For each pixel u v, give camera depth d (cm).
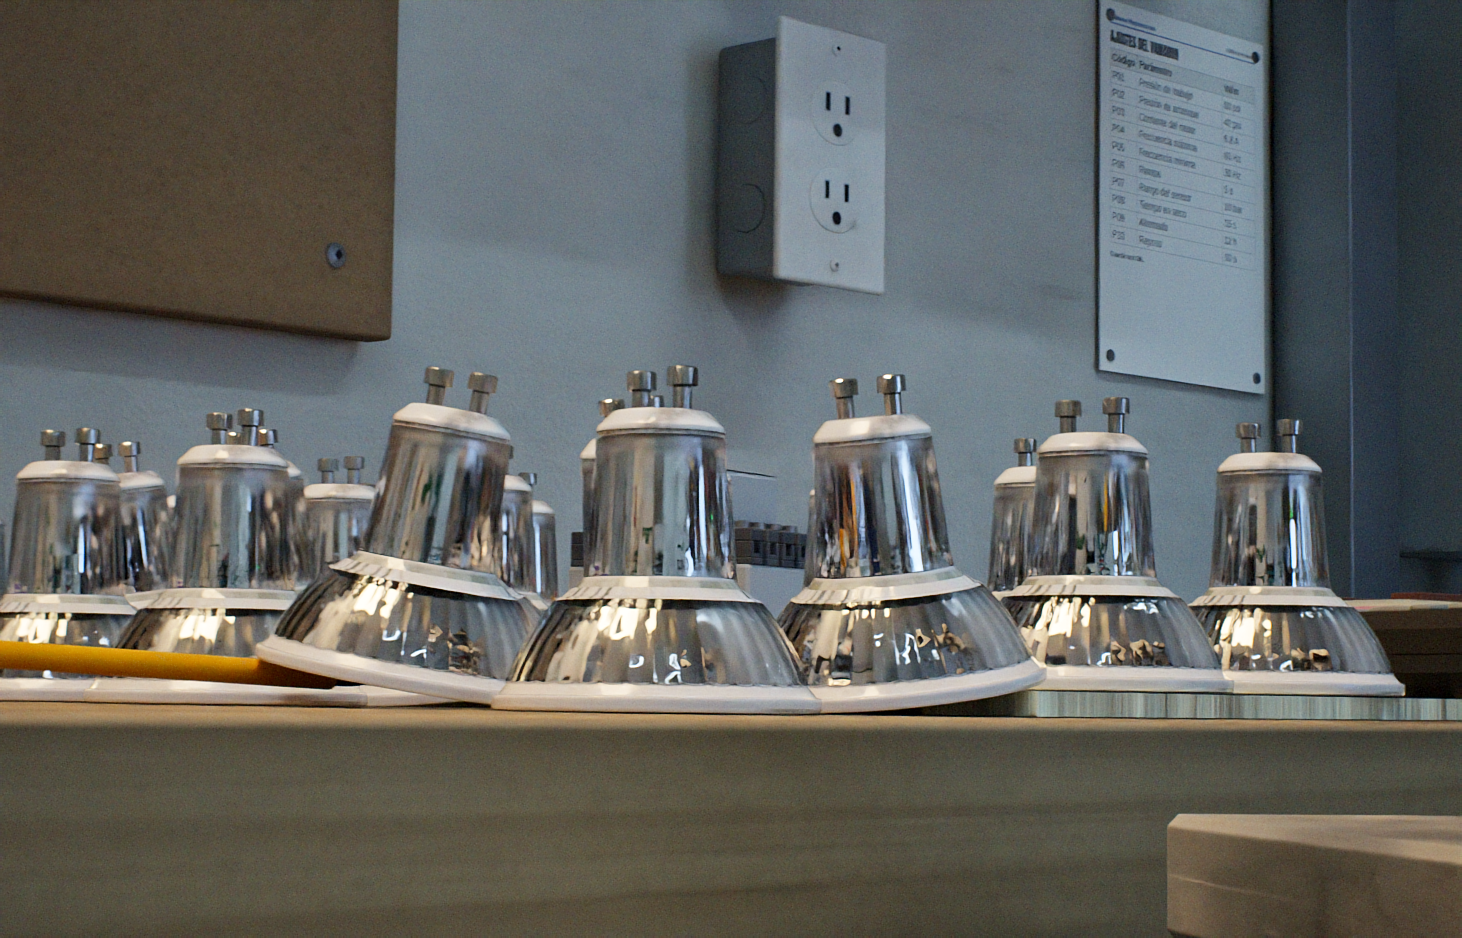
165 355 108.3
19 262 101.9
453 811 35.6
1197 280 156.0
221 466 51.2
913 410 139.1
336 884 34.2
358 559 47.4
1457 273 164.5
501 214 120.7
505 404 120.3
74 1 104.1
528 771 36.5
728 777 39.1
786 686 42.9
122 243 105.0
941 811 42.2
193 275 107.2
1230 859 34.7
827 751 40.5
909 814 41.7
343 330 112.1
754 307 131.5
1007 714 47.0
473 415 47.5
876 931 41.0
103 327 106.4
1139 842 45.6
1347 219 158.3
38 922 31.3
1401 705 54.5
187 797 32.8
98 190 104.4
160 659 46.5
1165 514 153.4
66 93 103.7
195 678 47.0
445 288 118.3
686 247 128.5
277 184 110.2
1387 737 51.0
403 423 47.6
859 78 129.5
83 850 31.8
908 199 139.6
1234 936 34.5
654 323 126.8
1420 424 165.5
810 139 126.9
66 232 103.4
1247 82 160.4
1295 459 55.1
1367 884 30.9
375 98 113.9
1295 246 160.4
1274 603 54.1
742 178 127.9
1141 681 49.5
